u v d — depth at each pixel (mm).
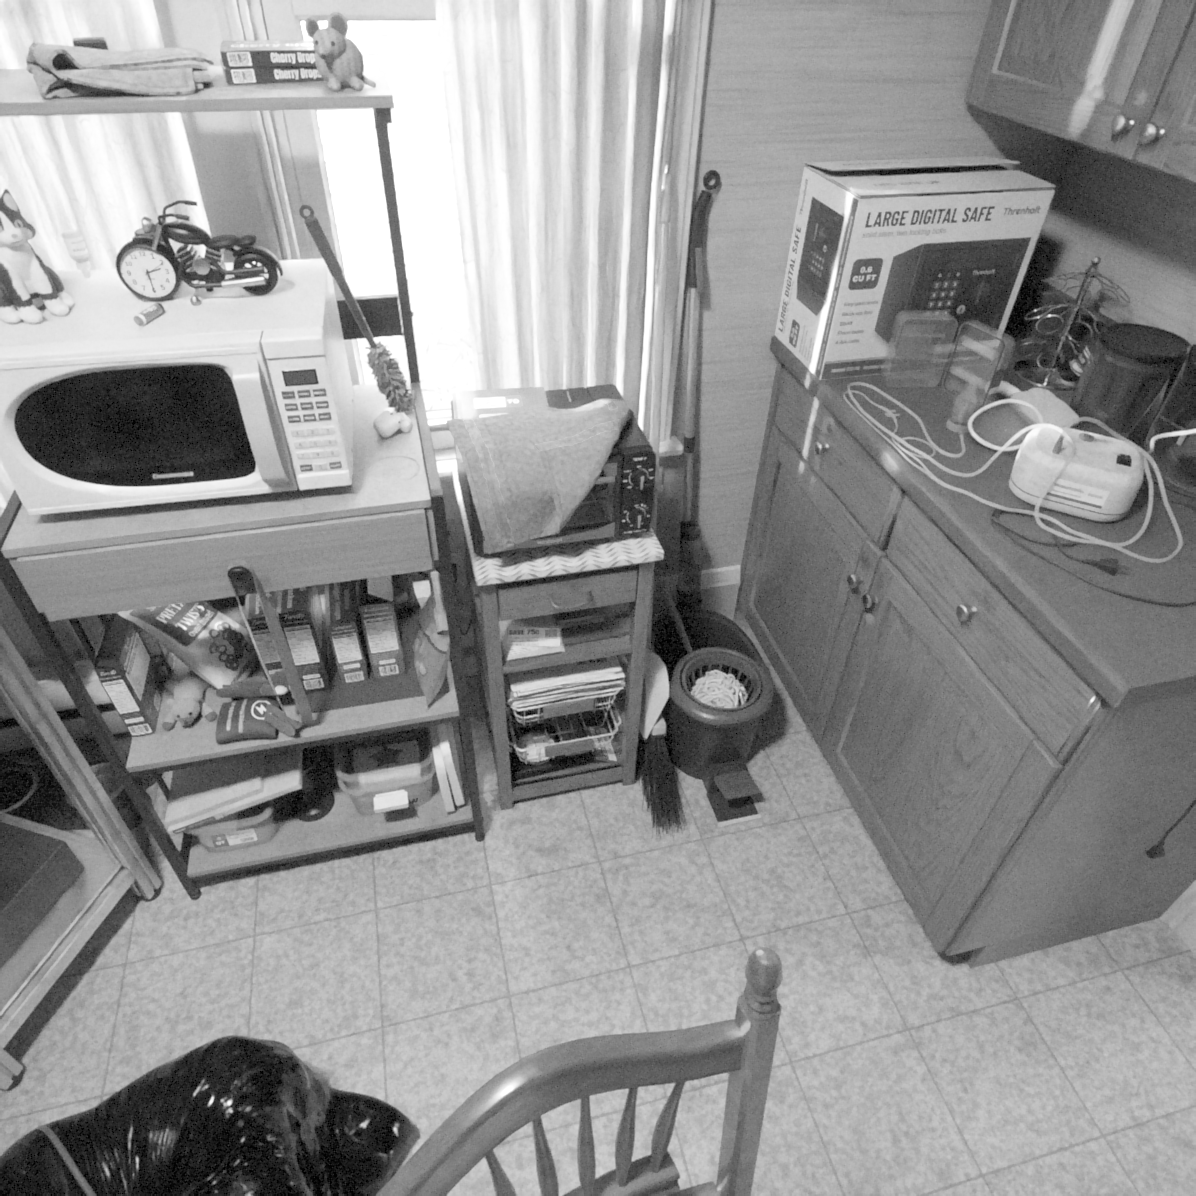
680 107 1484
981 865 1431
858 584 1698
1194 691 1097
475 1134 645
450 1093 1500
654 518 1816
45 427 1108
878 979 1677
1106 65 1298
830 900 1806
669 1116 776
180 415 1137
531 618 1755
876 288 1586
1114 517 1311
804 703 2036
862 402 1624
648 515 1503
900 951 1722
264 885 1800
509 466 1355
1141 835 1458
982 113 1655
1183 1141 1470
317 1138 1273
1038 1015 1630
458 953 1696
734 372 1902
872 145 1642
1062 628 1137
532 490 1353
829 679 1886
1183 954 1732
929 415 1590
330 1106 1370
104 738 1416
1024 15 1439
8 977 1490
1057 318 1820
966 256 1589
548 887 1813
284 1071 1243
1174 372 1480
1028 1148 1456
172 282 1157
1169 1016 1635
